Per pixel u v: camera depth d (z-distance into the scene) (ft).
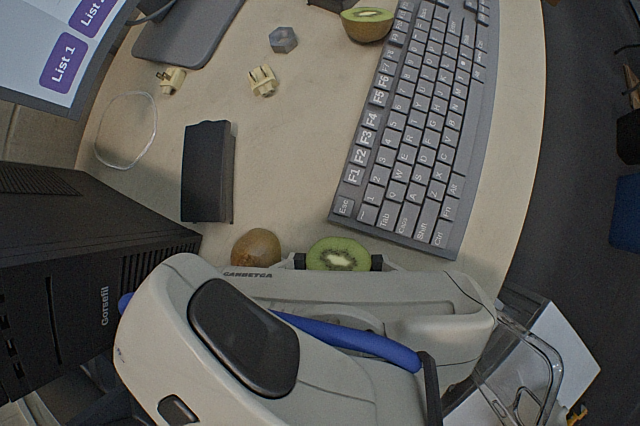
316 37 0.792
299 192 0.817
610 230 2.758
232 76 0.825
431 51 0.691
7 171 0.343
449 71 0.700
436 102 0.701
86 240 0.388
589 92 2.711
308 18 0.791
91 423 0.354
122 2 0.444
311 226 0.817
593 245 2.849
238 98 0.826
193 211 0.770
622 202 2.516
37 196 0.389
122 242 0.479
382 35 0.701
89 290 0.367
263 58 0.812
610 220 2.778
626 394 2.595
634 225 2.132
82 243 0.368
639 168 2.587
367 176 0.748
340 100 0.794
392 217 0.725
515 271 3.035
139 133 0.873
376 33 0.674
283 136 0.815
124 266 0.480
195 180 0.766
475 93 0.692
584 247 2.877
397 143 0.714
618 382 2.690
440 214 0.720
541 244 2.978
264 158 0.824
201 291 0.165
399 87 0.703
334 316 0.360
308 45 0.796
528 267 3.011
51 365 0.235
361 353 0.378
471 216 0.769
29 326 0.194
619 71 2.490
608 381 2.755
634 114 2.048
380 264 0.672
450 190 0.714
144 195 0.877
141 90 0.869
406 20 0.687
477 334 0.333
